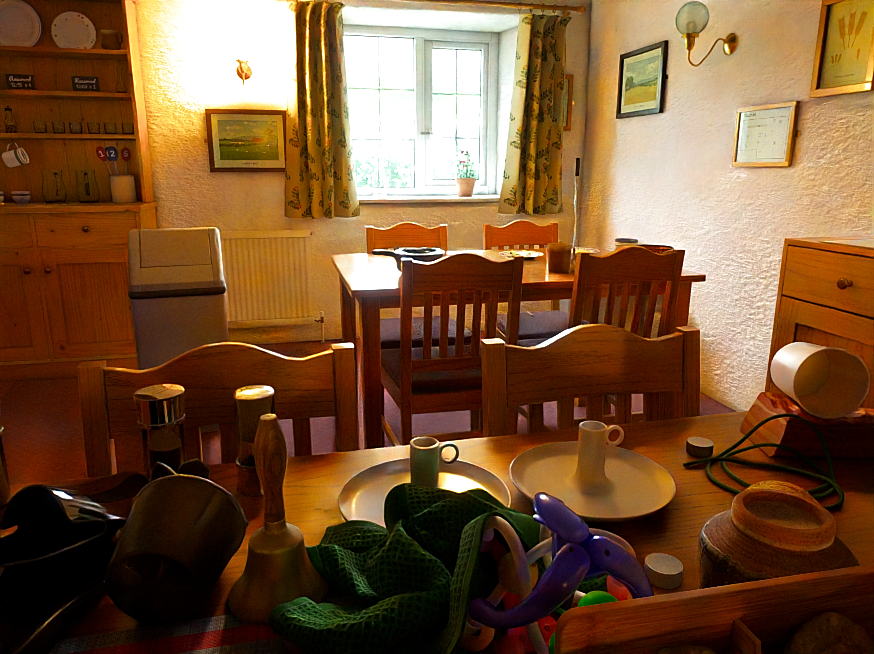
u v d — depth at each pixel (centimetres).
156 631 49.5
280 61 370.7
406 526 51.4
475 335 192.0
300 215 385.4
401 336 186.3
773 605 38.2
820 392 85.1
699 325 317.0
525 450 81.5
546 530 49.6
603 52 393.8
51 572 48.3
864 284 172.7
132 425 84.5
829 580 38.8
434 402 196.4
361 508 66.0
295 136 370.4
